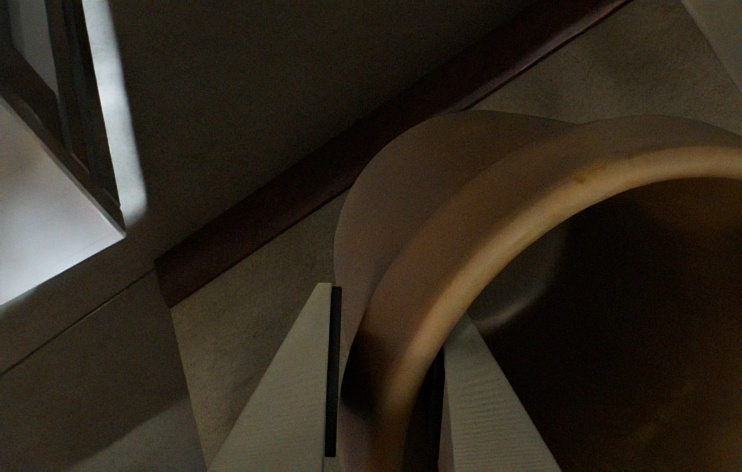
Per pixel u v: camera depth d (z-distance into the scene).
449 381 0.257
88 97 0.649
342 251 0.341
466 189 0.276
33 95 0.585
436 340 0.262
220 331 1.845
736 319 0.333
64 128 0.601
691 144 0.268
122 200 1.865
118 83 1.733
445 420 0.256
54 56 0.633
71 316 1.988
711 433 0.336
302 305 1.791
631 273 0.361
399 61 1.821
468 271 0.260
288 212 1.862
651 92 1.662
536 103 1.747
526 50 1.776
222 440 1.754
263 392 0.250
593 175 0.262
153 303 2.011
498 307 0.379
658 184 0.328
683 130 0.276
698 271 0.340
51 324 1.989
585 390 0.361
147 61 1.722
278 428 0.240
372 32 1.778
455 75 1.819
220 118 1.812
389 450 0.268
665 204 0.336
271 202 1.885
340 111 1.854
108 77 1.723
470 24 1.808
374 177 0.341
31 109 0.575
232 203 1.918
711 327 0.340
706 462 0.334
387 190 0.327
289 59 1.775
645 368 0.354
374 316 0.277
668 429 0.343
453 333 0.273
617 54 1.716
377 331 0.274
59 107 0.610
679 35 1.680
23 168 0.568
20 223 0.588
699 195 0.315
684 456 0.337
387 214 0.318
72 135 0.602
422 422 0.346
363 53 1.797
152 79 1.742
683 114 1.622
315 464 0.231
